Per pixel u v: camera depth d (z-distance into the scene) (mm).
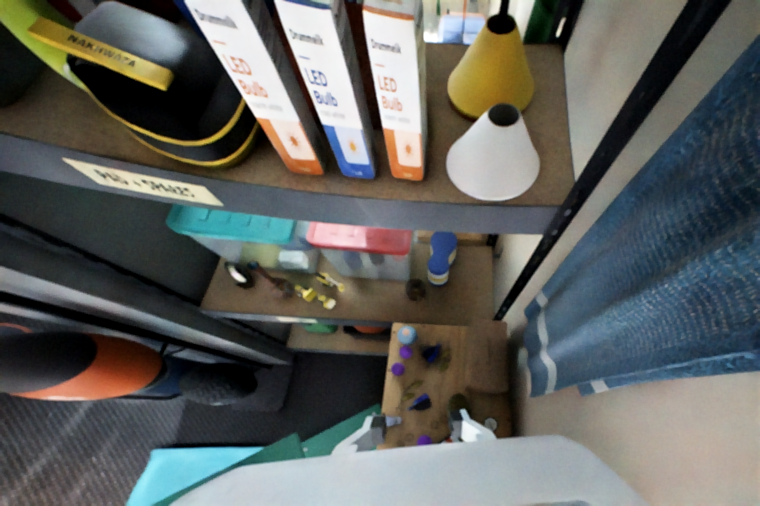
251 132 326
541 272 501
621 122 242
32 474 1042
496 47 341
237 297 744
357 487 80
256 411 1121
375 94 332
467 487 80
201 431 1090
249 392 983
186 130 292
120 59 266
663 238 178
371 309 740
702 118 167
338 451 108
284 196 330
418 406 540
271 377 1167
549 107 385
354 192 324
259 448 1039
